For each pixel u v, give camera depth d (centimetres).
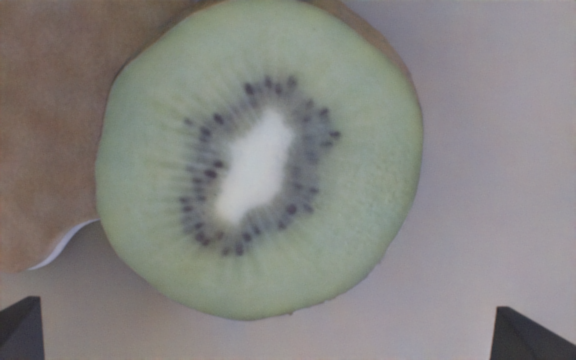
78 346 26.3
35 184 24.6
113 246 21.5
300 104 20.1
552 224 22.7
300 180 20.7
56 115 24.3
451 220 23.3
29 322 15.6
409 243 23.6
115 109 20.3
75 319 26.2
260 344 24.9
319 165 20.6
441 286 23.5
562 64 22.2
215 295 21.8
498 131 22.7
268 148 20.5
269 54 19.7
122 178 20.9
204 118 20.3
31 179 24.6
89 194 24.3
